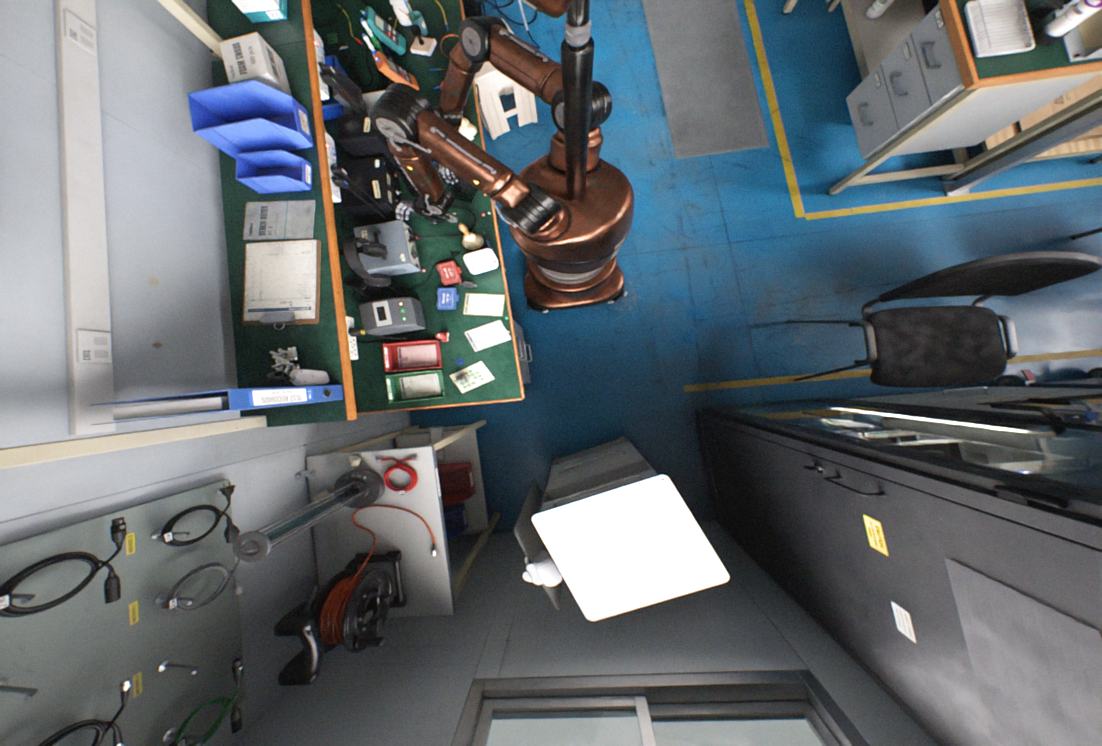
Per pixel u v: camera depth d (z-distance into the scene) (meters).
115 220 0.814
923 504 0.648
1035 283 1.225
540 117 2.135
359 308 1.274
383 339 1.368
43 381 0.661
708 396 1.922
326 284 0.994
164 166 0.941
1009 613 0.532
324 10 1.511
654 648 1.048
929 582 0.663
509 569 1.568
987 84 1.193
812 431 0.991
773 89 2.029
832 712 0.817
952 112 1.341
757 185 1.992
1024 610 0.512
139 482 0.776
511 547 1.773
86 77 0.791
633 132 2.078
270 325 0.998
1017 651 0.529
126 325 0.801
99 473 0.715
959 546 0.596
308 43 1.064
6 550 0.577
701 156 2.032
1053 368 1.792
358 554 1.177
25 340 0.648
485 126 2.115
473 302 1.349
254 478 1.042
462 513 1.692
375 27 1.340
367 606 1.045
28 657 0.581
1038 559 0.490
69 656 0.624
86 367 0.710
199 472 0.899
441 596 1.154
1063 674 0.481
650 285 1.997
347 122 1.232
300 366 0.981
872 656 0.848
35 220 0.687
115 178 0.828
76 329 0.705
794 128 2.001
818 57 2.022
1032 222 1.856
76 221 0.732
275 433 1.140
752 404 1.714
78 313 0.711
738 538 1.548
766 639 1.043
